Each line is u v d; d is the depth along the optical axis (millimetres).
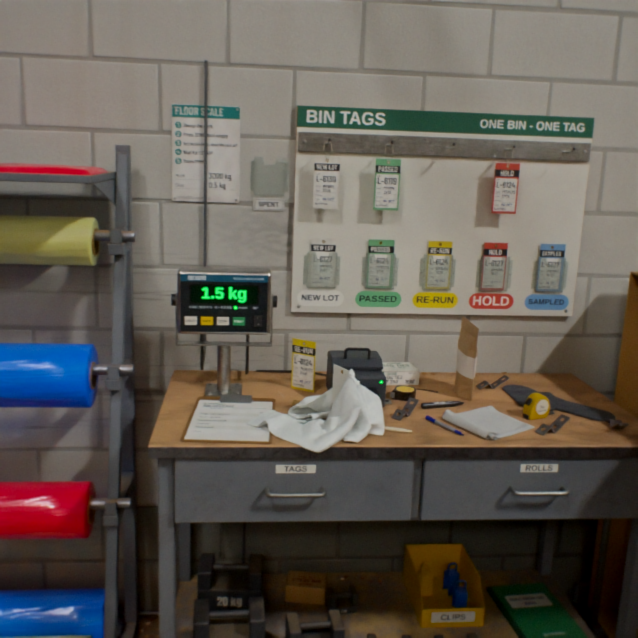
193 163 2229
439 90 2247
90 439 2391
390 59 2216
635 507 1895
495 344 2442
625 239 2402
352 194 2277
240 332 2080
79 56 2139
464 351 2152
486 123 2265
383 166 2226
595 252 2402
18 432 2365
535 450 1825
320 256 2305
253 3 2148
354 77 2218
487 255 2348
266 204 2274
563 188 2330
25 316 2288
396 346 2414
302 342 2155
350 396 1836
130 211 2156
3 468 2387
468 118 2257
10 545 2446
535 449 1825
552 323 2443
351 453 1785
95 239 2046
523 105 2280
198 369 2372
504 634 2227
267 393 2146
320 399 1935
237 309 2064
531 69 2259
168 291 2310
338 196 2234
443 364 2440
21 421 2358
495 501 1856
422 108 2257
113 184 2088
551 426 1934
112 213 2243
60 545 2462
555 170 2315
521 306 2402
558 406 2108
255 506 1803
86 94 2163
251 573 2255
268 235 2299
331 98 2225
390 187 2242
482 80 2253
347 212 2287
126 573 2394
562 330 2451
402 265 2339
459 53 2230
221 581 2306
